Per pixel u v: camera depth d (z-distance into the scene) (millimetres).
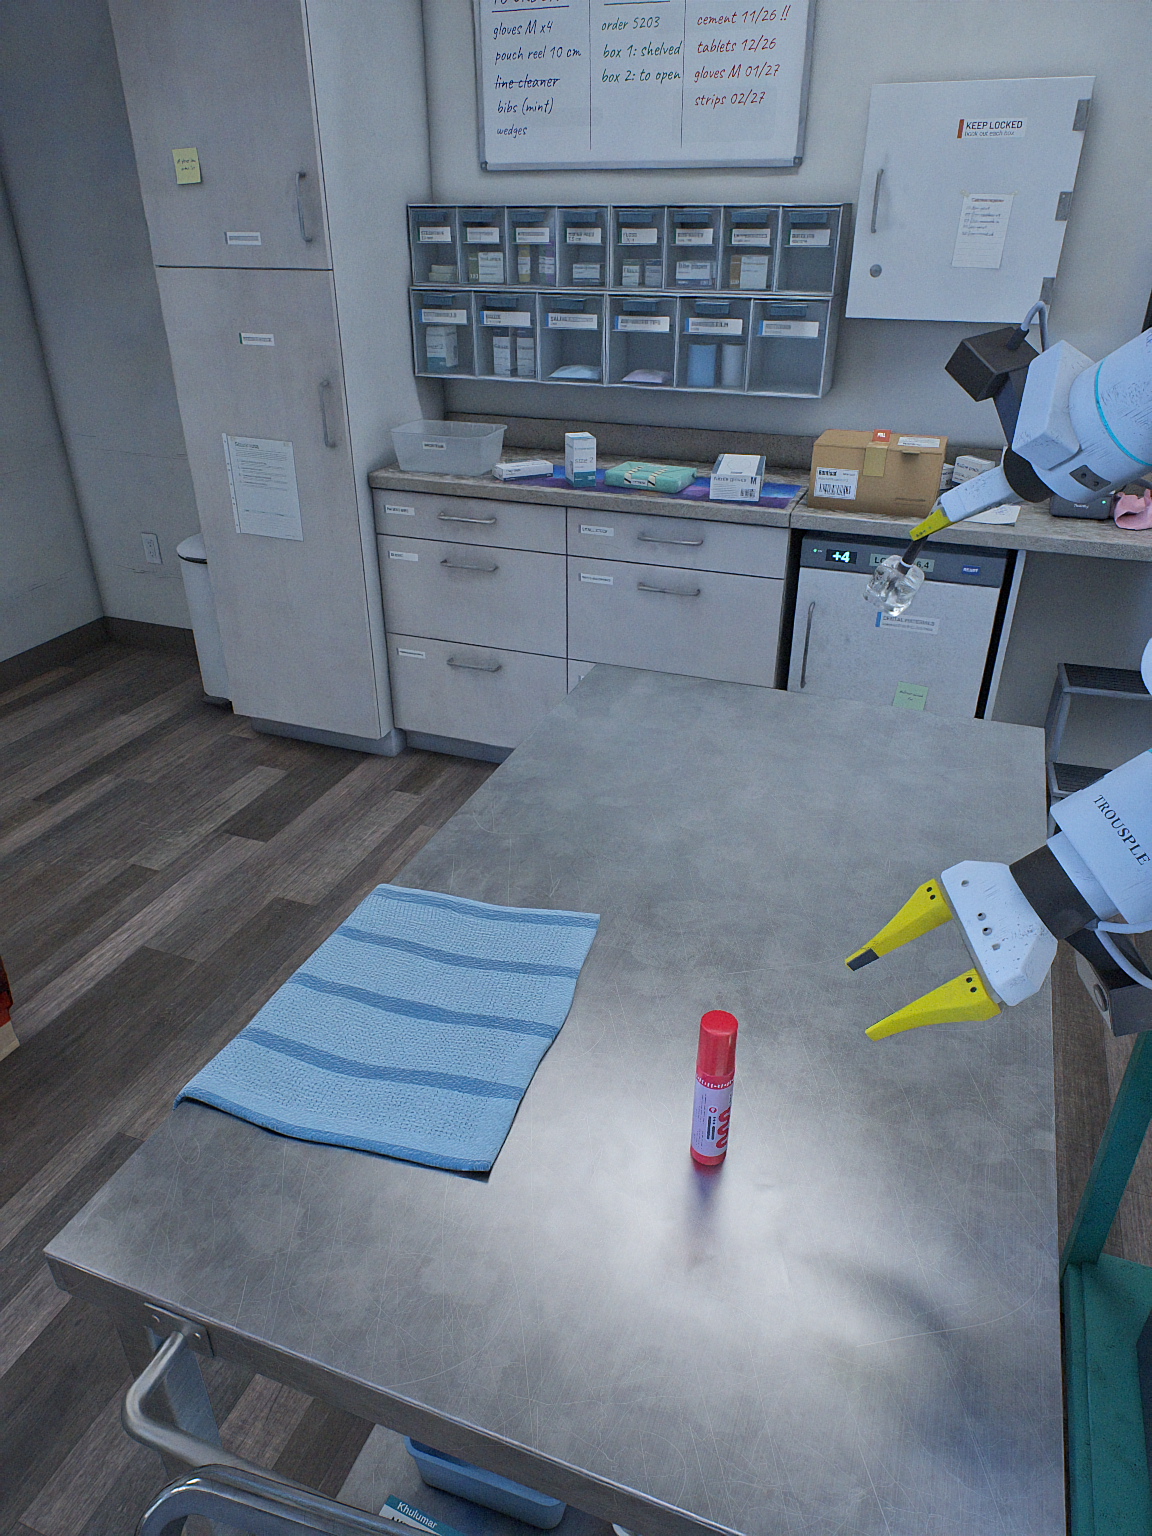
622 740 1491
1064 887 672
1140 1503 1299
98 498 3976
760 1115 876
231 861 2843
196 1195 806
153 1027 2269
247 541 3095
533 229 2797
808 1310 722
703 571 2725
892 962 1053
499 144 2875
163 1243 769
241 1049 935
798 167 2652
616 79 2701
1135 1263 1605
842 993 1012
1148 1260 1765
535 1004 992
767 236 2602
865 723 1538
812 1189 810
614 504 2713
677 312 2736
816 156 2627
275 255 2654
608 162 2793
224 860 2848
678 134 2707
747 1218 787
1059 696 2920
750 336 2699
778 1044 951
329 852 2882
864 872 1195
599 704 1598
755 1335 706
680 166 2735
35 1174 1925
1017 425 848
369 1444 1314
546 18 2695
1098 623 2888
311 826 3003
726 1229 779
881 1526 604
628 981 1028
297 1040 951
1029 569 2889
